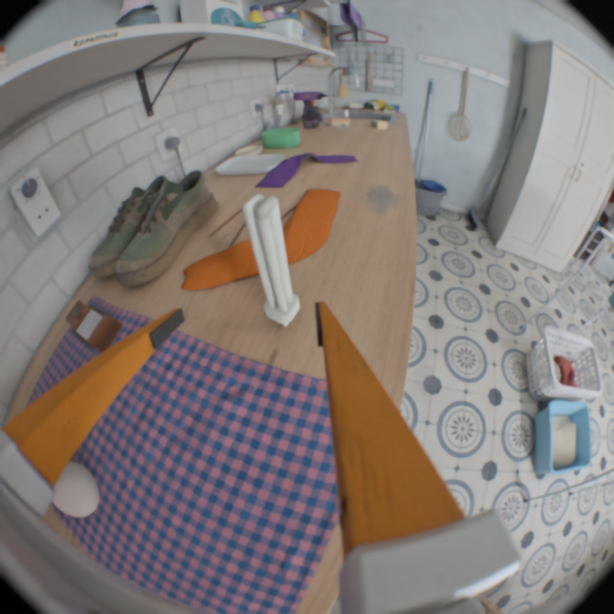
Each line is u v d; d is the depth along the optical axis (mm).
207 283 347
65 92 163
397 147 744
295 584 121
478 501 688
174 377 262
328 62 1293
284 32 417
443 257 1652
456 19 615
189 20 271
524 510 565
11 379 224
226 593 110
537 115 767
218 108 618
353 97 1573
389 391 238
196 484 187
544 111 671
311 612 98
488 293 1414
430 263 1618
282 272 237
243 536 155
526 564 333
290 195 507
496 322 1267
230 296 335
